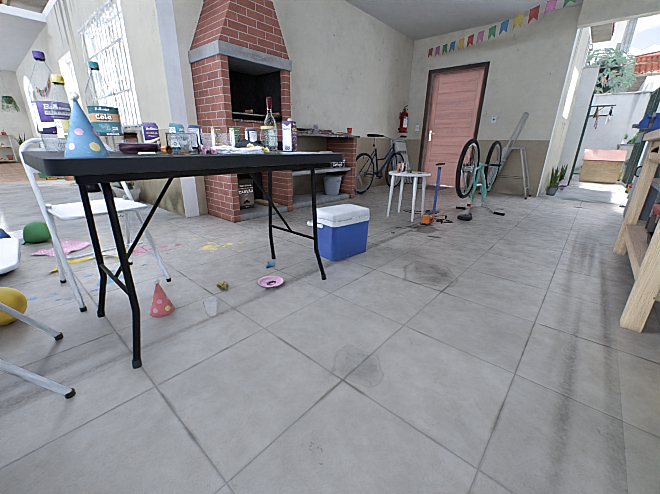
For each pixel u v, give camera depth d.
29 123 9.579
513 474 0.752
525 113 4.518
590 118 9.126
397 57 5.412
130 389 0.985
